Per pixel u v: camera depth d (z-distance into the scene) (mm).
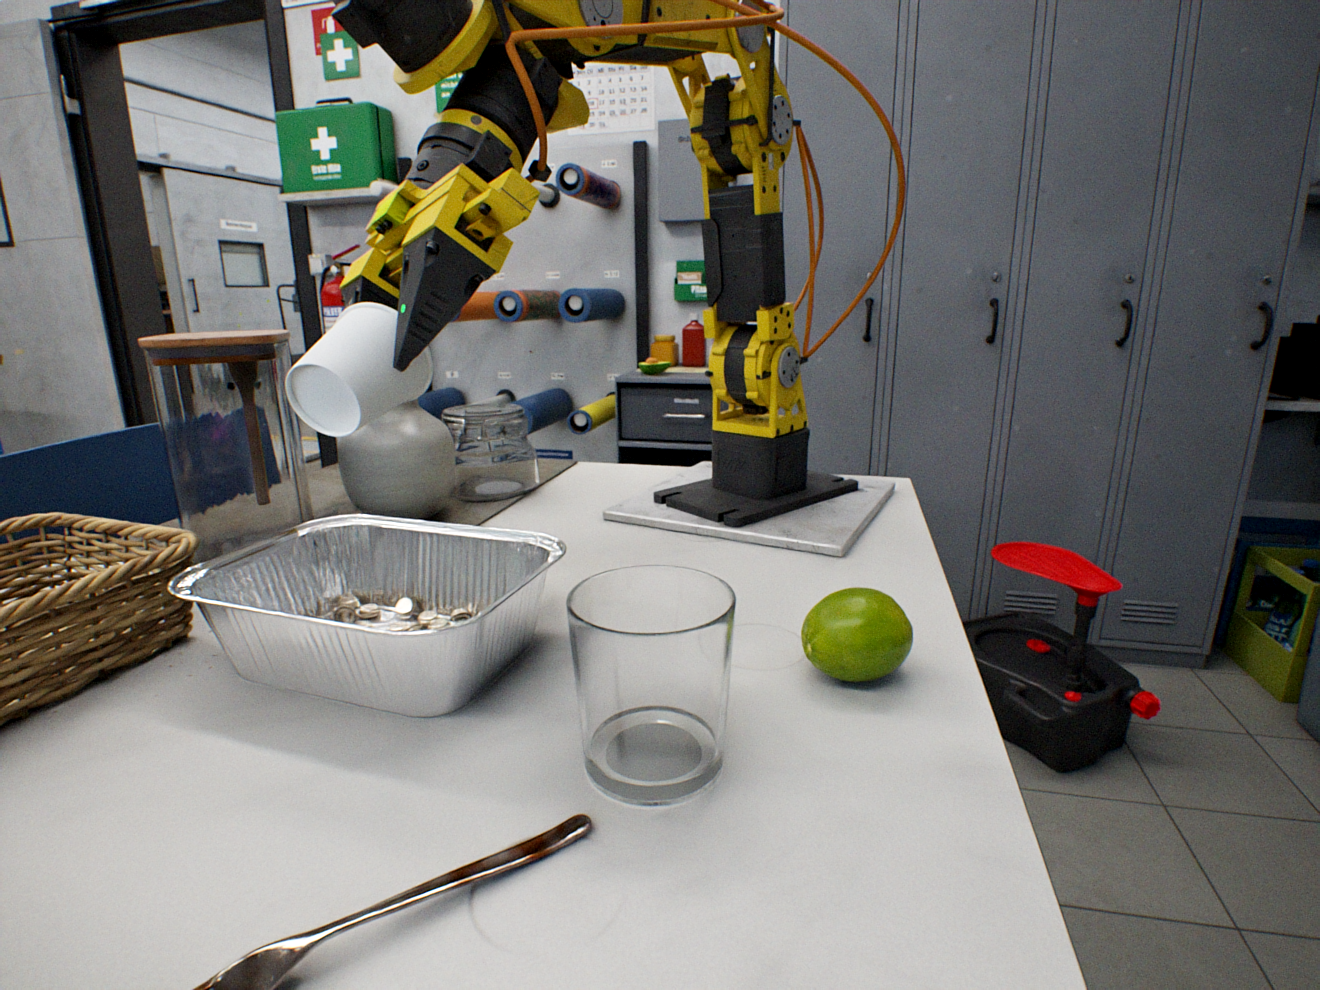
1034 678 1498
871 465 1893
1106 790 1397
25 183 2748
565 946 253
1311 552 1807
